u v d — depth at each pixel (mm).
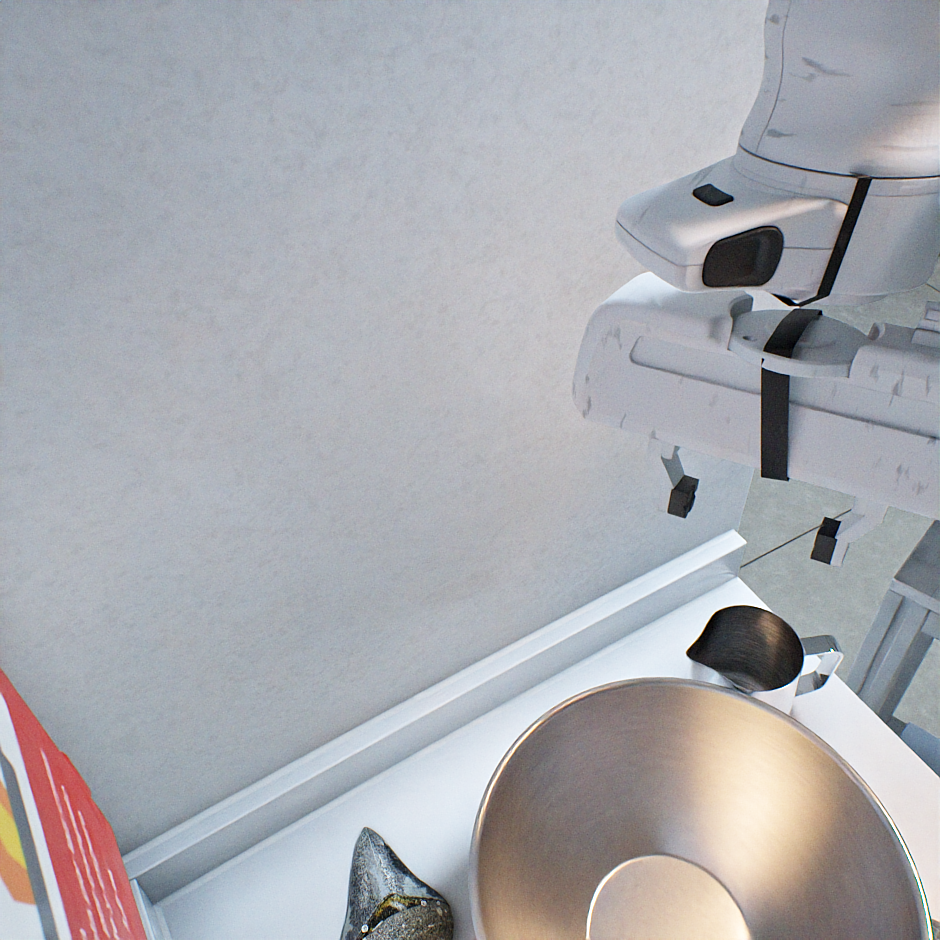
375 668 794
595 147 563
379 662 791
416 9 455
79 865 293
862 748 884
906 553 2123
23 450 495
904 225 389
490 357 628
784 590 2064
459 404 641
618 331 476
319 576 680
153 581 600
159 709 682
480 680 868
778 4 383
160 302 481
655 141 584
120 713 663
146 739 696
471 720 902
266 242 490
